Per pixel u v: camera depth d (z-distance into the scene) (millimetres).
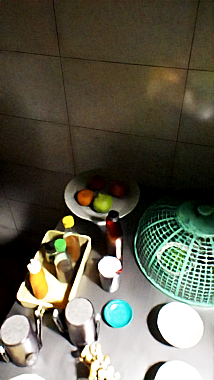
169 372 806
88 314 804
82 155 1297
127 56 975
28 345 795
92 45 986
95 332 878
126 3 883
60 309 909
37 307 945
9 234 1889
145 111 1077
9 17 1012
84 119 1176
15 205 1675
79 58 1027
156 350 869
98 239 1136
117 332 905
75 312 809
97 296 982
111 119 1140
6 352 880
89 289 1000
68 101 1146
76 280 967
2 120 1306
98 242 1126
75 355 867
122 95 1065
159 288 981
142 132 1136
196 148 1112
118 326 906
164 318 902
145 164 1227
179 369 805
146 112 1079
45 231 1752
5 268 1943
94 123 1174
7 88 1192
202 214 949
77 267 1053
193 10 846
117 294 985
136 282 1011
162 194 1303
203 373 830
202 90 973
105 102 1102
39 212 1651
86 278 1027
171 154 1160
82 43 992
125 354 865
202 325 856
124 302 947
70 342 891
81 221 1198
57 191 1496
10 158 1444
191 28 874
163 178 1246
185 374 803
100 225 1181
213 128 1044
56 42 1016
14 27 1028
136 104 1070
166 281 1011
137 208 1236
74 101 1138
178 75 965
